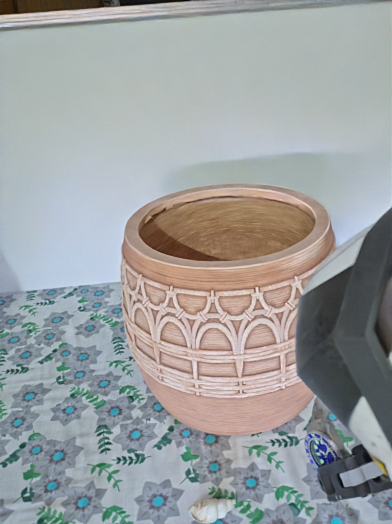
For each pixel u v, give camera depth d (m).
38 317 1.043
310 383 0.186
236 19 0.933
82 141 1.008
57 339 0.969
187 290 0.605
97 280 1.150
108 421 0.768
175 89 0.979
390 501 0.617
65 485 0.669
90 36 0.925
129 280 0.679
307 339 0.179
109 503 0.641
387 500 0.619
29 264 1.118
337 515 0.605
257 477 0.661
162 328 0.643
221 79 0.978
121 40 0.933
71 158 1.022
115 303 1.073
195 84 0.978
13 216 1.066
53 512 0.634
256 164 1.060
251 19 0.935
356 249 0.178
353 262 0.173
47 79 0.952
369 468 0.335
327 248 0.663
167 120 1.004
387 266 0.155
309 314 0.182
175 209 0.831
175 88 0.978
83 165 1.030
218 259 0.931
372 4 0.941
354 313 0.152
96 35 0.925
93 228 1.093
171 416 0.768
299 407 0.723
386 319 0.154
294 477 0.657
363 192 1.108
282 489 0.642
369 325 0.145
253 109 1.009
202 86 0.981
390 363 0.157
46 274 1.132
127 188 1.059
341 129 1.042
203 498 0.638
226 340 0.617
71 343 0.954
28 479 0.682
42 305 1.085
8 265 1.115
